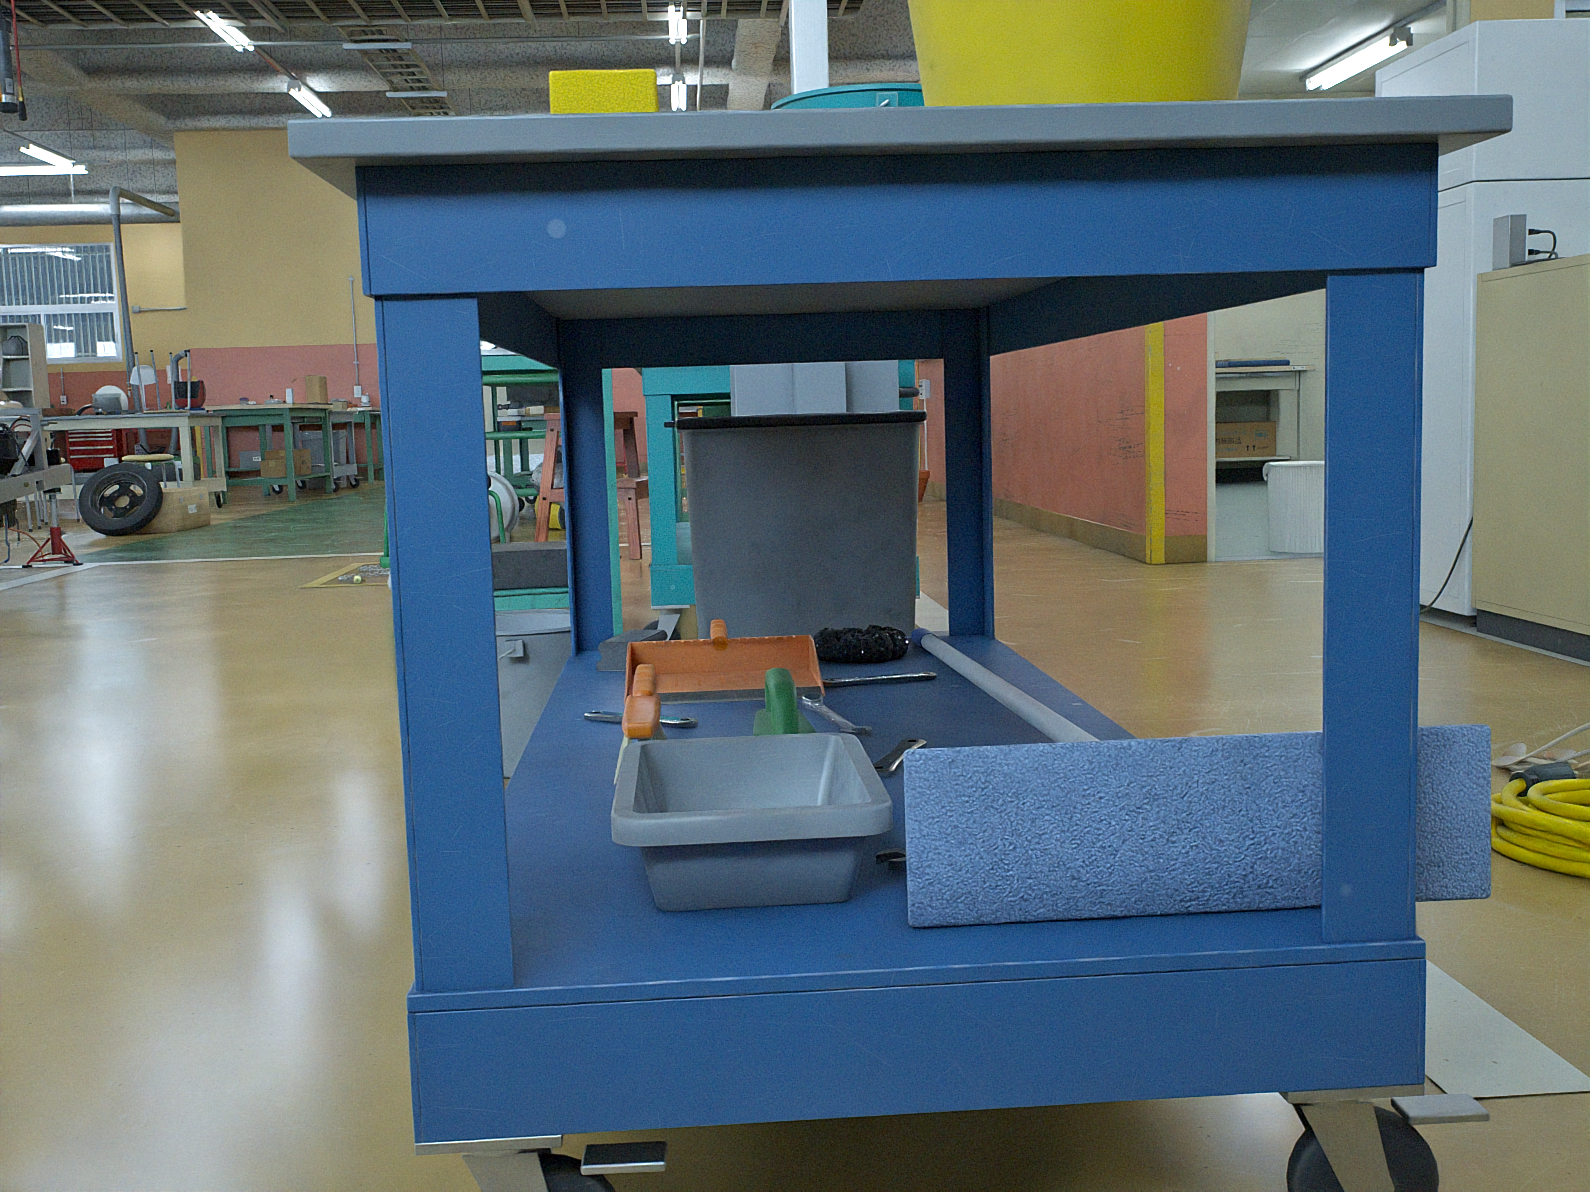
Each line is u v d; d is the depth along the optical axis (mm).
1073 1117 1297
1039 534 7230
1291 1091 1009
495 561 4106
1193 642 3836
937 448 10457
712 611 2541
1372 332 962
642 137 886
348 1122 1331
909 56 15159
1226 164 939
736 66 14643
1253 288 1247
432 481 935
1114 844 1058
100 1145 1303
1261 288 1230
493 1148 978
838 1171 1217
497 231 916
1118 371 6055
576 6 11860
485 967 970
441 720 951
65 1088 1419
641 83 1004
